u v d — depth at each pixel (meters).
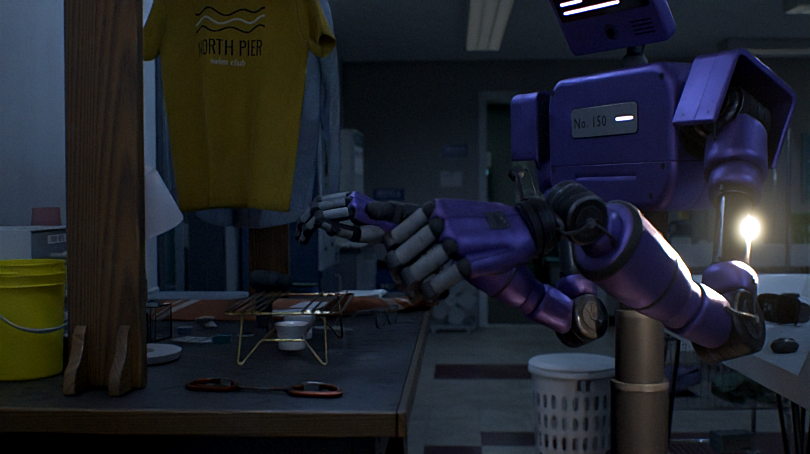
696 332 1.750
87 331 1.696
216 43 2.646
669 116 2.206
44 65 2.646
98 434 1.537
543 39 8.319
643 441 2.420
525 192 14.315
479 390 6.522
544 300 2.527
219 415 1.525
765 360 2.408
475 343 8.565
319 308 2.627
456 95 9.598
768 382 2.377
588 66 9.527
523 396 6.319
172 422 1.529
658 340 2.436
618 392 2.452
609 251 1.616
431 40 8.341
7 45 2.425
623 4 2.327
